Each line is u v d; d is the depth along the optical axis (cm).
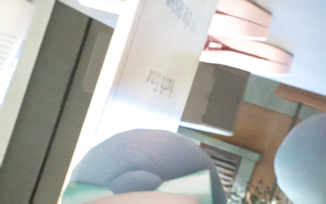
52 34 241.3
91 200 6.7
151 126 18.9
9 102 237.0
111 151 7.3
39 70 241.5
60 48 239.4
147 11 15.1
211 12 21.9
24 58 237.3
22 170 239.1
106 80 14.3
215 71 58.8
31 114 240.5
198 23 20.5
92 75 58.4
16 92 238.9
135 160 7.2
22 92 241.9
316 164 11.2
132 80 15.6
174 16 17.5
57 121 238.1
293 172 11.6
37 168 237.0
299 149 11.5
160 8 16.0
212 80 58.8
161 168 7.1
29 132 240.0
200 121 59.0
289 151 11.7
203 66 58.9
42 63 241.4
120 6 31.5
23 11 40.3
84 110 234.7
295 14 30.8
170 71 19.0
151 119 18.6
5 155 242.5
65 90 236.9
